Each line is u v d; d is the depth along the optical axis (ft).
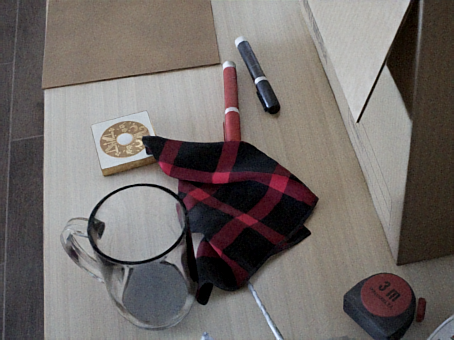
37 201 6.590
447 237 2.749
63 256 2.968
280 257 2.891
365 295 2.625
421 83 2.226
